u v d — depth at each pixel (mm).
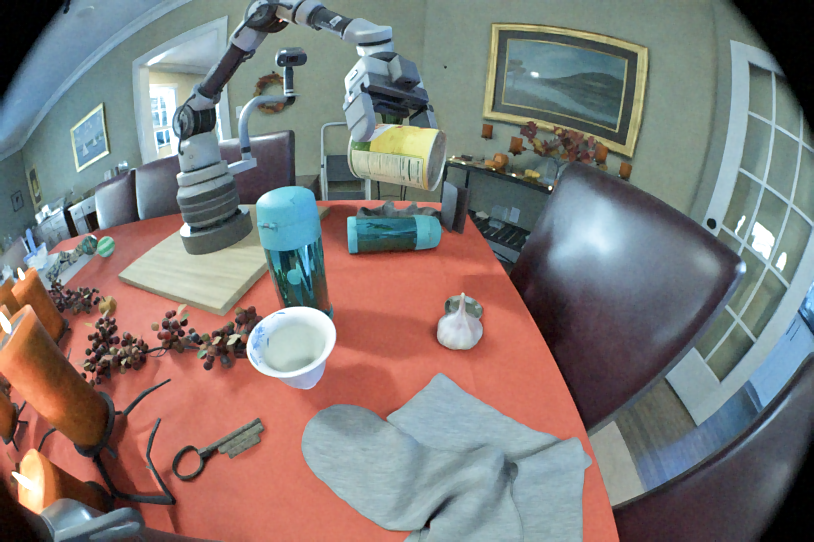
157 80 2115
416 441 203
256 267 406
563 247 408
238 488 158
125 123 1347
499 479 180
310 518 151
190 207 393
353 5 1226
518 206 1758
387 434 217
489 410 241
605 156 986
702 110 514
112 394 186
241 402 231
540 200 1619
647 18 412
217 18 1028
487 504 162
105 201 703
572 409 234
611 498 582
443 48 1437
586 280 344
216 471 165
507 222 1880
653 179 992
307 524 146
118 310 310
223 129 1735
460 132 1765
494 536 136
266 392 246
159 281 361
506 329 340
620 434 810
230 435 192
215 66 263
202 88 286
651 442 730
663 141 831
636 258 257
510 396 256
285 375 189
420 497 169
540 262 469
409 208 668
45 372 65
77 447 89
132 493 108
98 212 718
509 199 1780
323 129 1893
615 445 772
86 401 111
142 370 231
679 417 782
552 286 423
